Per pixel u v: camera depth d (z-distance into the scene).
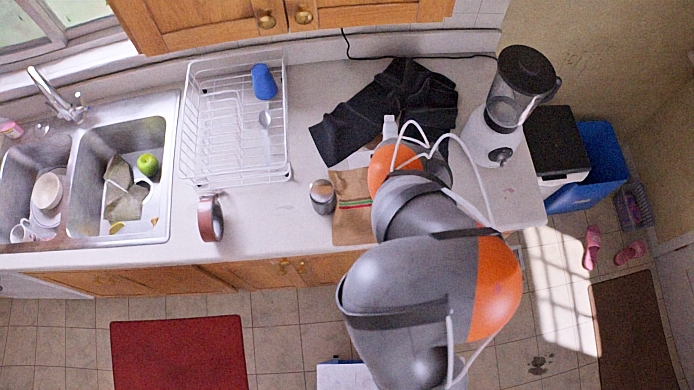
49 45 1.093
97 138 1.294
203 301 1.920
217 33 0.732
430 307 0.416
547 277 1.924
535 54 0.855
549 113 1.562
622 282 1.884
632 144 2.066
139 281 1.487
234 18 0.711
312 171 1.159
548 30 1.241
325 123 1.194
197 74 1.270
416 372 0.481
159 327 1.865
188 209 1.124
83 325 1.859
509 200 1.115
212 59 1.215
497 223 1.091
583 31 1.237
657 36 1.240
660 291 1.851
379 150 0.847
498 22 1.208
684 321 1.665
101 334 1.845
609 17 1.157
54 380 1.737
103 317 1.880
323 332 1.863
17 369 1.752
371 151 1.177
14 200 1.246
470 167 1.154
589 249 1.939
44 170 1.401
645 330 1.774
